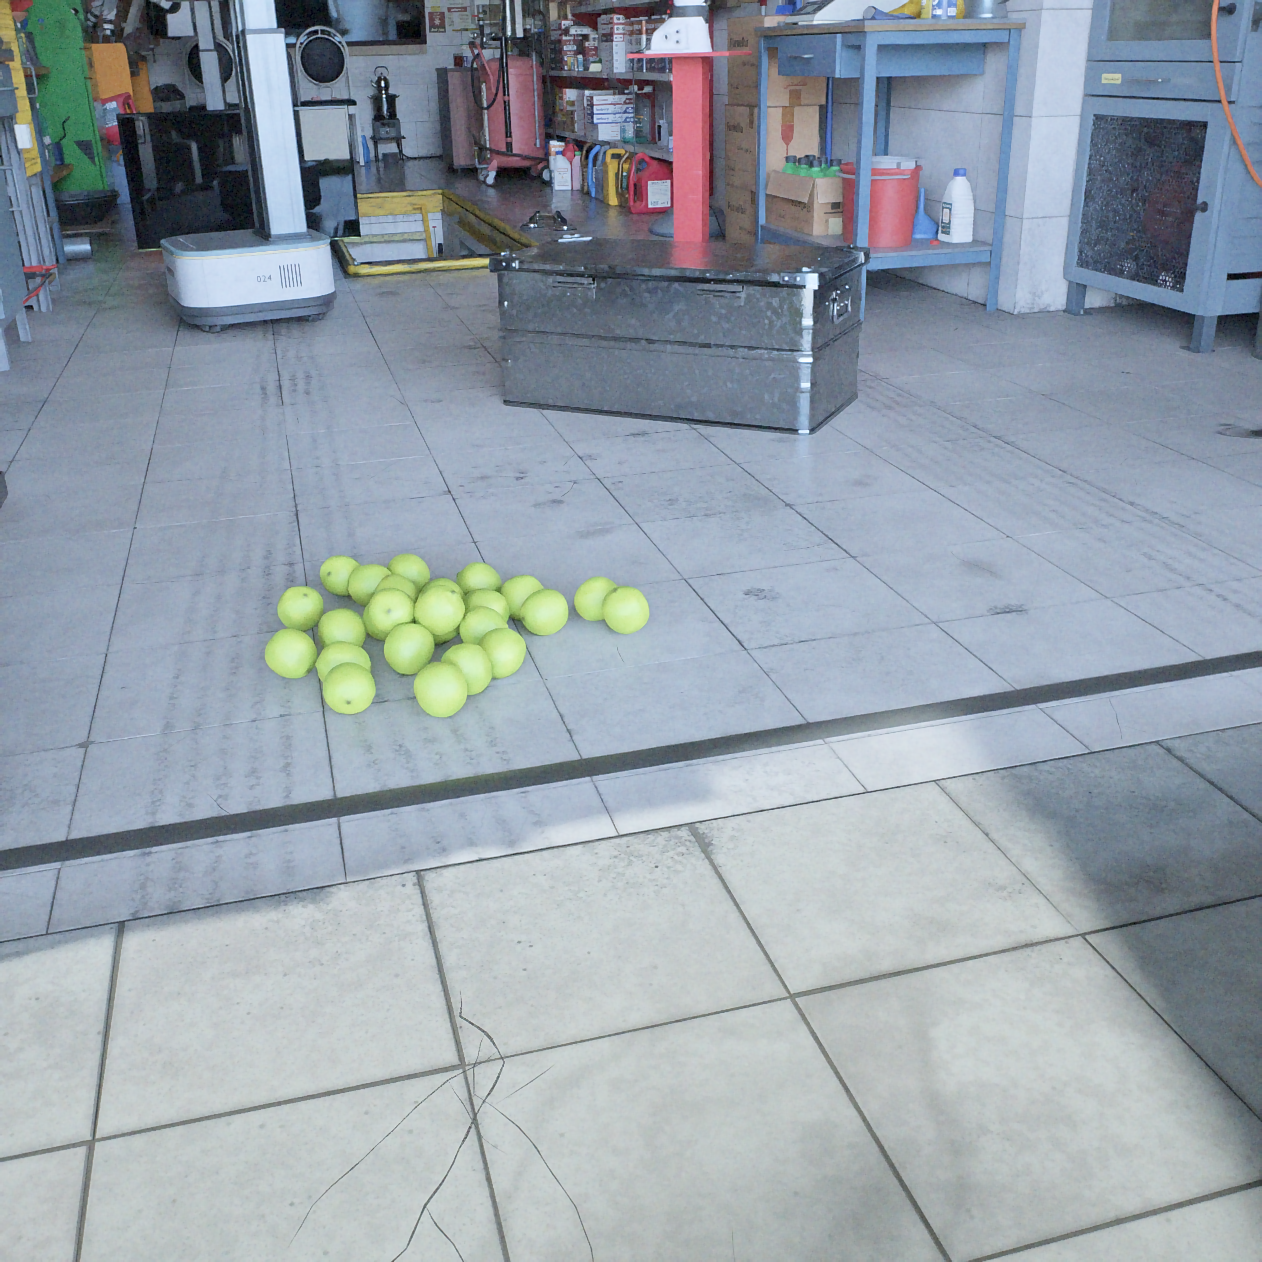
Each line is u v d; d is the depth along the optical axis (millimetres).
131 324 4239
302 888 1330
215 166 5507
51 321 4335
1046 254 3966
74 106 7223
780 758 1548
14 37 4526
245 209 5603
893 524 2288
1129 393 3094
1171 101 3409
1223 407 2959
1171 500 2372
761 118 4466
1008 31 3742
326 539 2290
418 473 2638
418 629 1762
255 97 3907
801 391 2785
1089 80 3728
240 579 2125
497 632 1745
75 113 7238
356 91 10504
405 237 7748
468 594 1885
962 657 1788
